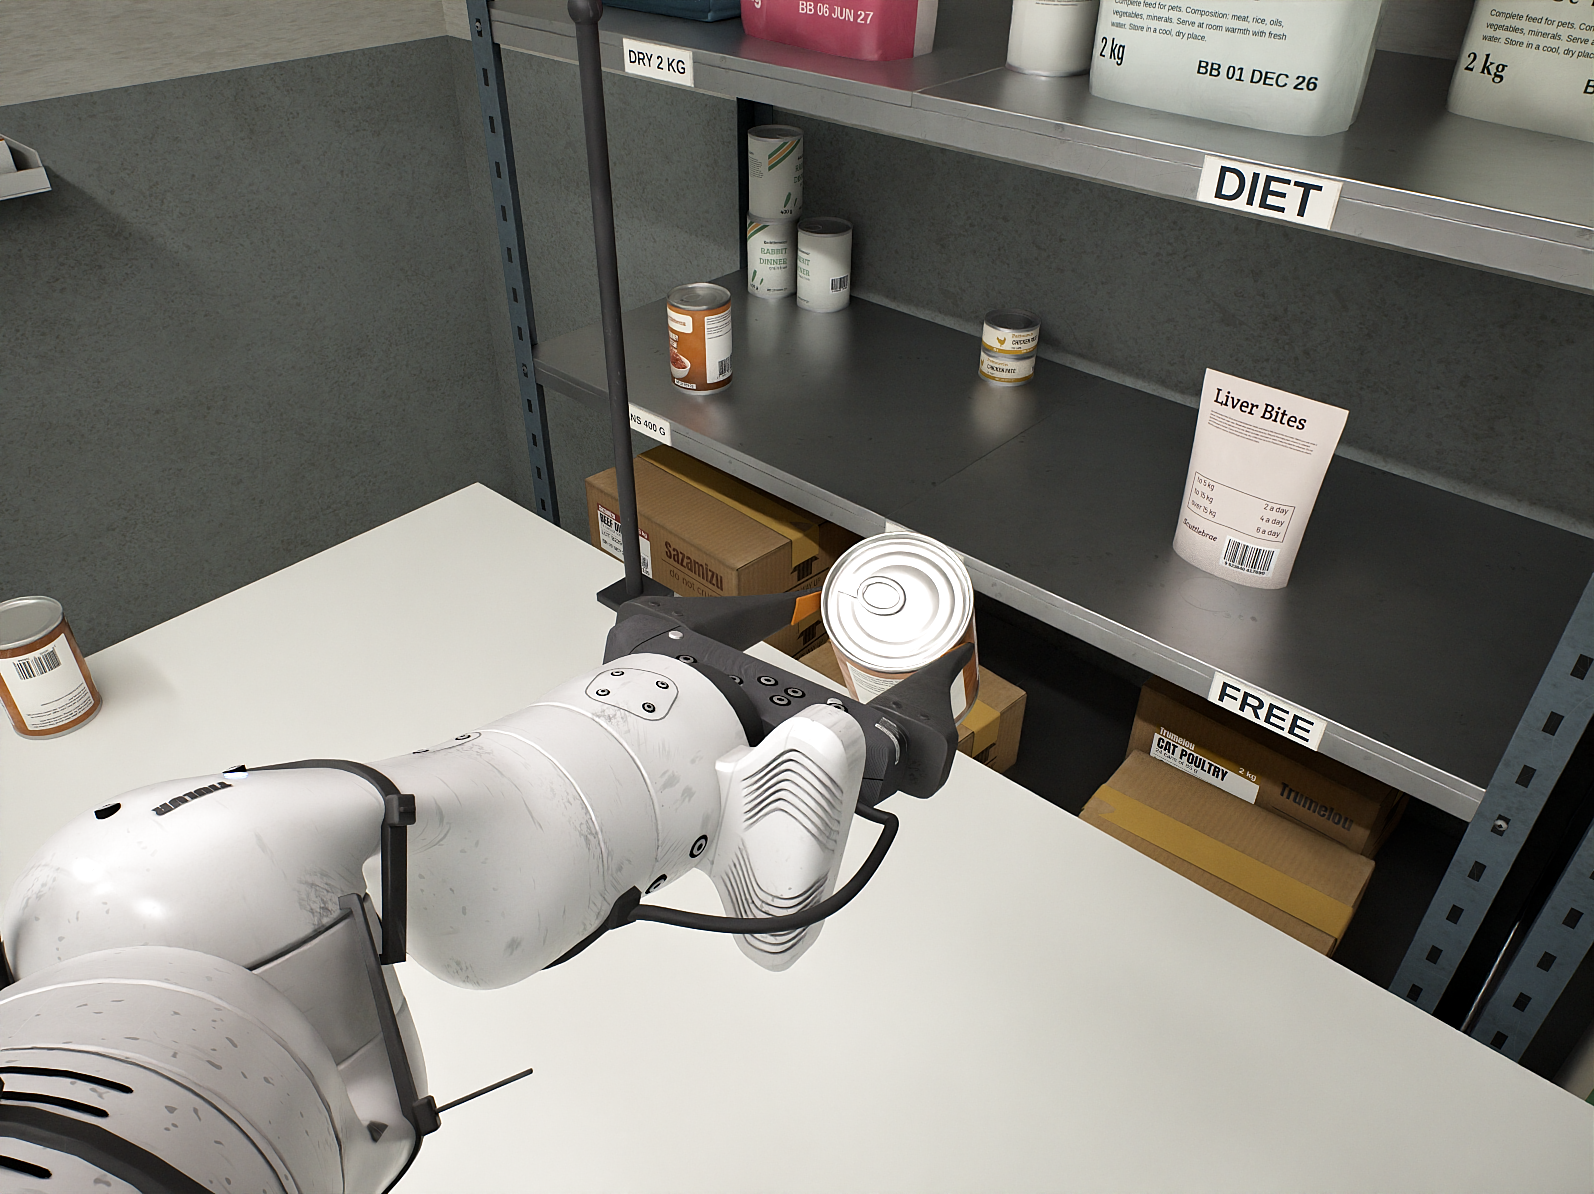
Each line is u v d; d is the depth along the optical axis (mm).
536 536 1363
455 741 328
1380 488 1222
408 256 2173
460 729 1090
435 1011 844
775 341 1523
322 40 1904
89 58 1673
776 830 365
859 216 1611
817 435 1311
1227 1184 745
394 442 2312
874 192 1576
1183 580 1082
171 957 188
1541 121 839
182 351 1934
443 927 312
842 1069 809
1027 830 992
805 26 1060
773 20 1083
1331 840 1273
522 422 2450
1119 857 968
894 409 1365
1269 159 782
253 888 238
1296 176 765
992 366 1413
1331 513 1181
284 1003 193
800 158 1555
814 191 1646
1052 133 870
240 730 1087
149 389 1919
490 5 1254
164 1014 165
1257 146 808
